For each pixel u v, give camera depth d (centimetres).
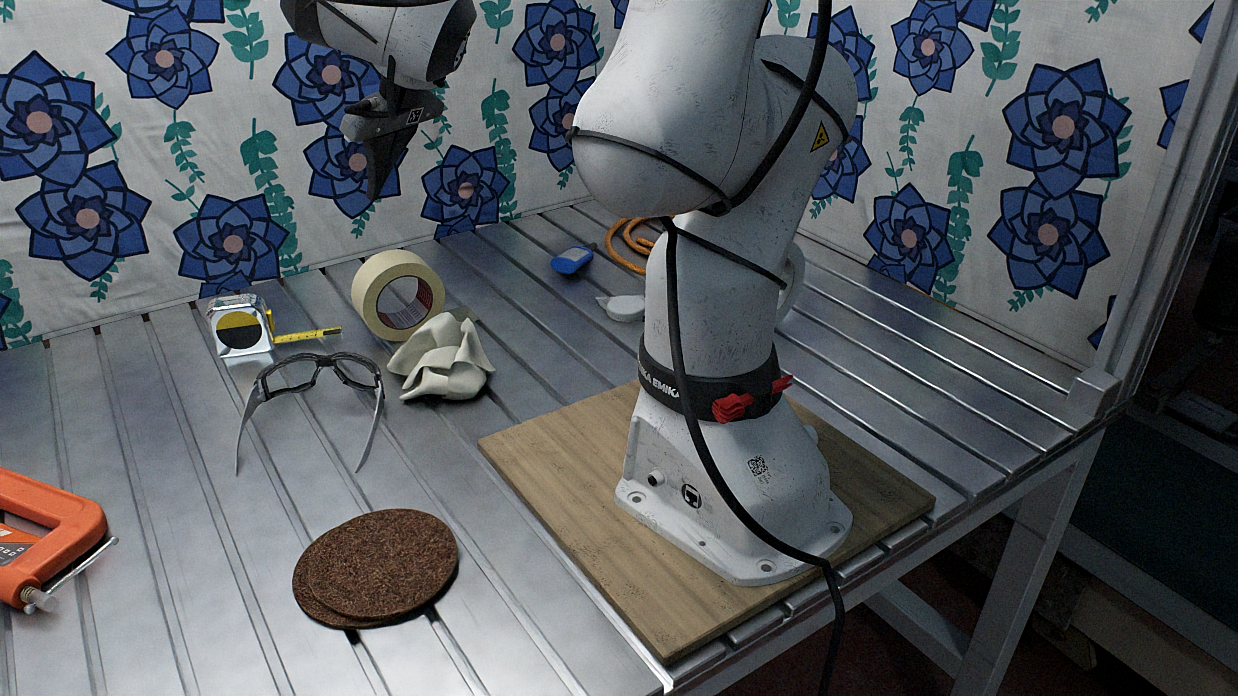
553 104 128.4
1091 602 124.8
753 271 63.7
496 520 75.3
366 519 73.7
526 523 75.0
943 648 121.8
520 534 73.8
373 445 84.5
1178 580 117.8
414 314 103.0
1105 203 88.3
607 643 63.8
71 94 92.0
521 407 90.2
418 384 93.0
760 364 68.8
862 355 99.3
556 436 83.6
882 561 72.7
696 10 52.3
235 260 111.5
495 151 126.5
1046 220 94.7
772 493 66.8
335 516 75.6
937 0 97.7
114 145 96.9
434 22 79.2
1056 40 87.3
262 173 108.4
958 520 78.3
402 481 79.8
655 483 72.0
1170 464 140.3
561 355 99.1
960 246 105.7
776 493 66.9
